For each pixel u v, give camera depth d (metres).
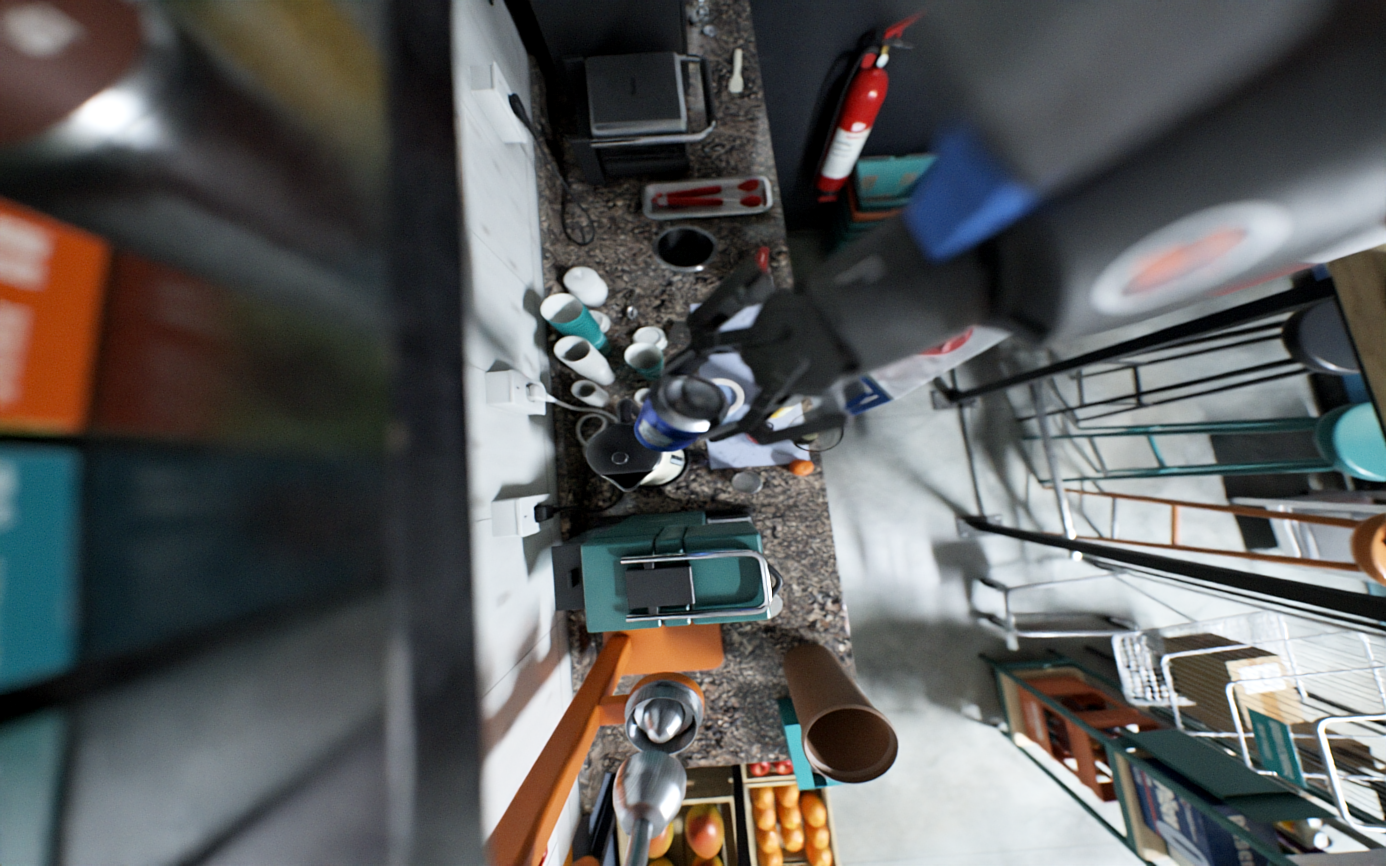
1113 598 1.449
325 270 0.075
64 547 0.067
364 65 0.081
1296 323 0.820
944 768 1.376
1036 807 1.359
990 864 1.337
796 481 0.616
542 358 0.552
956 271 0.090
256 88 0.081
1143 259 0.063
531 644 0.425
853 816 1.358
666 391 0.191
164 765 0.064
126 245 0.076
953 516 1.490
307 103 0.080
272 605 0.067
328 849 0.062
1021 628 1.436
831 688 0.457
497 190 0.476
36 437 0.071
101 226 0.077
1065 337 0.085
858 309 0.107
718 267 0.664
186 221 0.077
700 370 0.637
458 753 0.077
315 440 0.071
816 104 1.047
